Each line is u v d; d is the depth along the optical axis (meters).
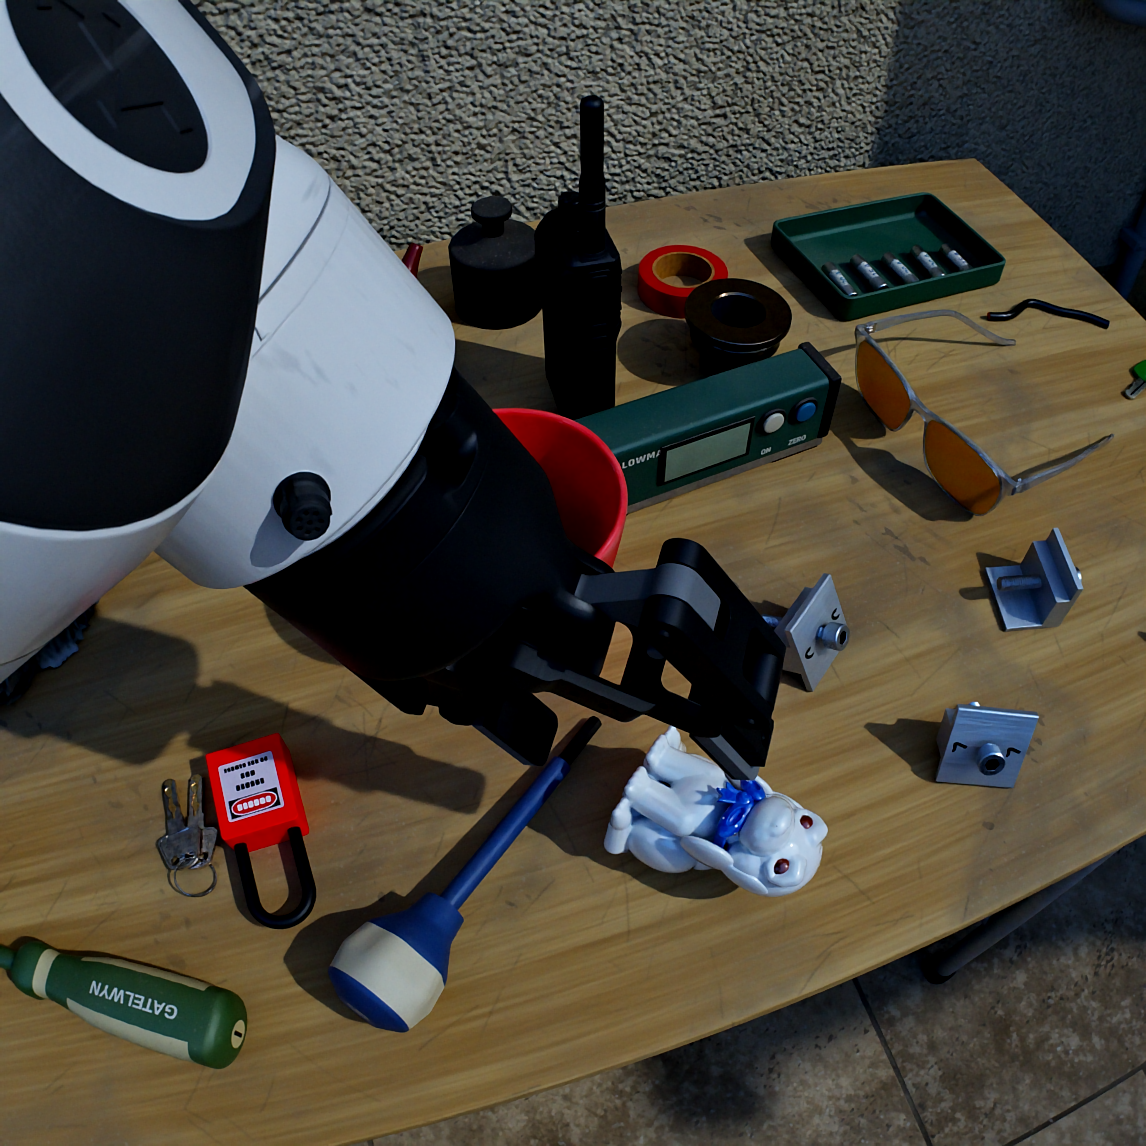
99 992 0.341
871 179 0.741
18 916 0.387
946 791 0.428
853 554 0.511
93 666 0.470
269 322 0.167
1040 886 0.399
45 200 0.070
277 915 0.395
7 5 0.071
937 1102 0.971
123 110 0.085
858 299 0.610
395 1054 0.360
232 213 0.096
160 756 0.440
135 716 0.453
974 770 0.423
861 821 0.421
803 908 0.397
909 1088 0.984
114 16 0.090
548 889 0.405
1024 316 0.636
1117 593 0.493
